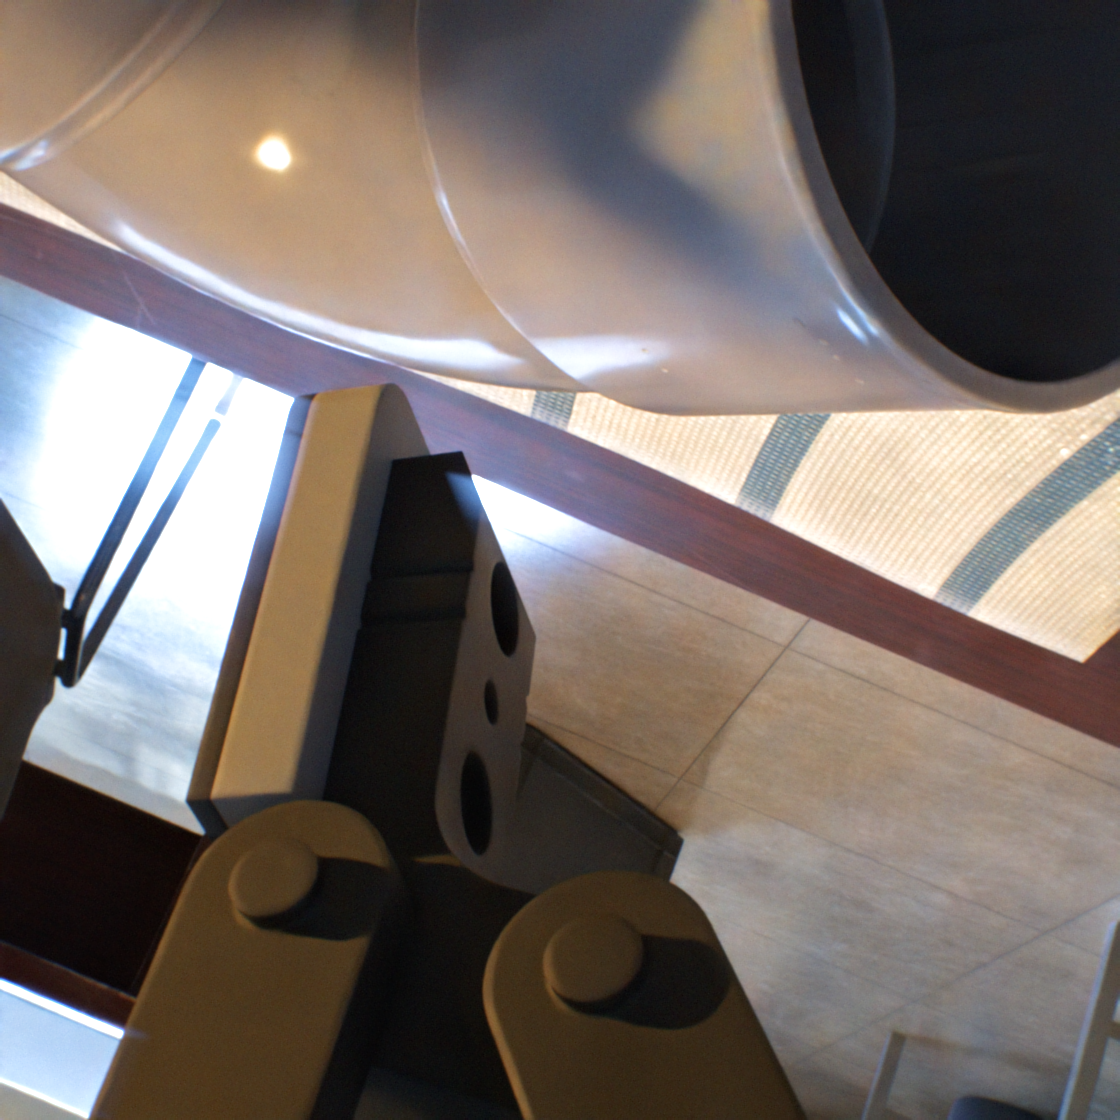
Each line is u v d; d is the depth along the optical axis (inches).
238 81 7.73
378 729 4.75
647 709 111.66
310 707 4.64
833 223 6.16
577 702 114.70
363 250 8.03
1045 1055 141.10
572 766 122.59
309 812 4.37
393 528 5.22
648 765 119.45
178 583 122.01
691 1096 3.67
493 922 4.29
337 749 4.74
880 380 6.78
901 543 13.66
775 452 13.21
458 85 7.09
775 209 6.26
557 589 101.86
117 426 104.43
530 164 6.94
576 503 15.02
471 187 7.21
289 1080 3.92
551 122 6.79
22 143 7.79
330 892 4.21
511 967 3.96
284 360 14.74
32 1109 188.67
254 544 5.08
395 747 4.70
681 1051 3.74
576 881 4.06
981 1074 151.44
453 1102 4.08
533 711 118.65
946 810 108.42
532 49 6.77
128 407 101.79
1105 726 15.01
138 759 162.12
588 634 105.46
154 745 156.58
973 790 104.68
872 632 15.08
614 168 6.65
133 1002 80.97
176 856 104.62
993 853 111.36
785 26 5.99
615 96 6.53
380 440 5.33
